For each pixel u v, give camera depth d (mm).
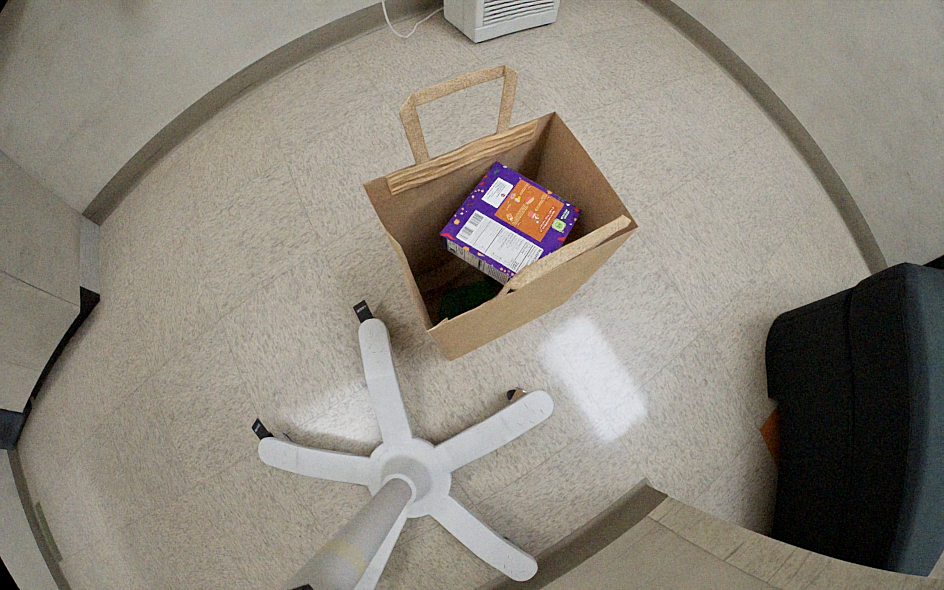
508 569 473
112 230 691
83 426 498
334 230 730
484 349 679
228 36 630
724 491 609
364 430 619
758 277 766
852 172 740
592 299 721
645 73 949
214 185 750
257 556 504
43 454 389
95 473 461
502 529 579
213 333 644
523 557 481
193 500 520
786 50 728
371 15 884
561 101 875
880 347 354
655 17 1086
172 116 691
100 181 601
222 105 807
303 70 880
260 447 501
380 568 458
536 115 853
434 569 544
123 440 524
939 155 355
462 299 681
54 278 417
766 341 712
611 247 403
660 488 612
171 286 663
